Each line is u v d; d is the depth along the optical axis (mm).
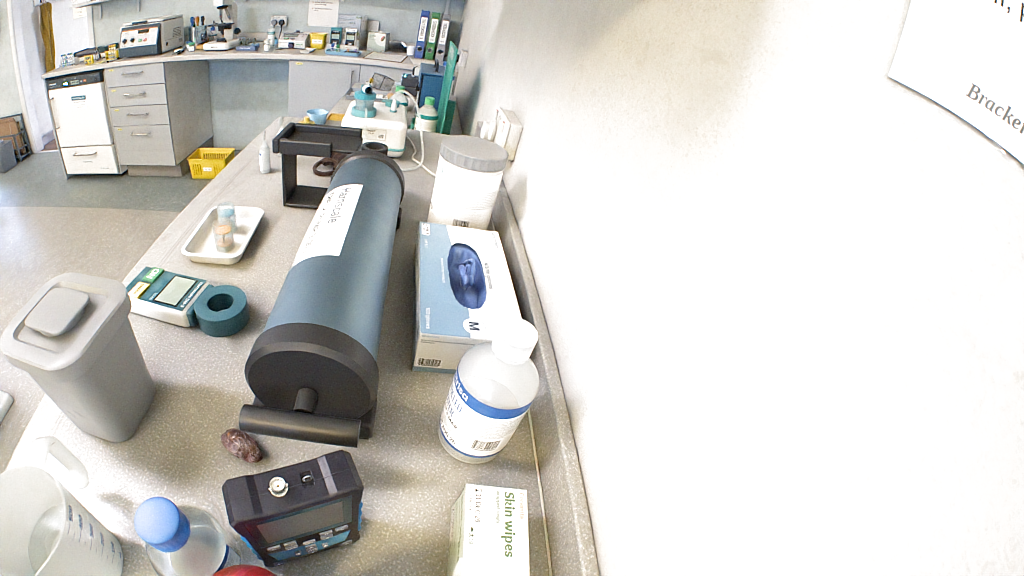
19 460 291
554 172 515
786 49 141
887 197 97
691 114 237
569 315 431
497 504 315
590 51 407
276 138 608
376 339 391
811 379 138
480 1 1451
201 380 420
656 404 261
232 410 401
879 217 102
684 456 222
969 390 57
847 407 115
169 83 2052
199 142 2670
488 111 1037
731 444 184
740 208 194
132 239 1967
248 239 583
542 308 515
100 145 2240
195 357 440
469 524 300
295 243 628
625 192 333
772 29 147
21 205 2082
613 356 331
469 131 1359
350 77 2048
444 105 1235
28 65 2267
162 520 205
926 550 58
